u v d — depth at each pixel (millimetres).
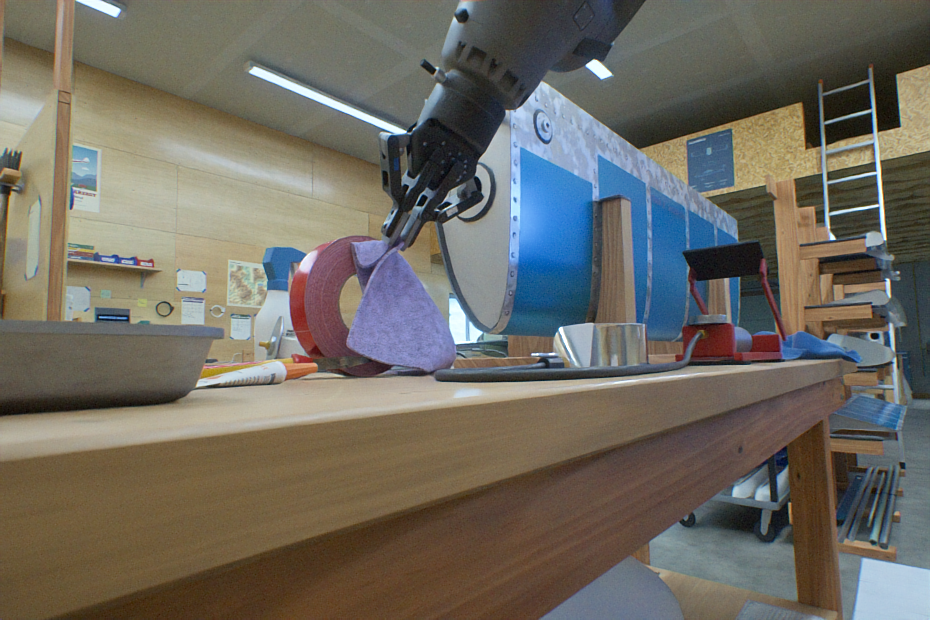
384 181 517
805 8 4240
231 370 447
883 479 3547
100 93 4881
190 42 4518
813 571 1347
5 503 99
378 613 199
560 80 5257
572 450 258
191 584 150
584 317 884
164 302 5150
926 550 2269
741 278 11555
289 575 173
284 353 631
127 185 4996
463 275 775
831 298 3414
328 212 6713
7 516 99
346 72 5035
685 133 6574
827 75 5270
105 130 4890
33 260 1878
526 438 230
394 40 4546
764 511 2412
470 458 201
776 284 10195
